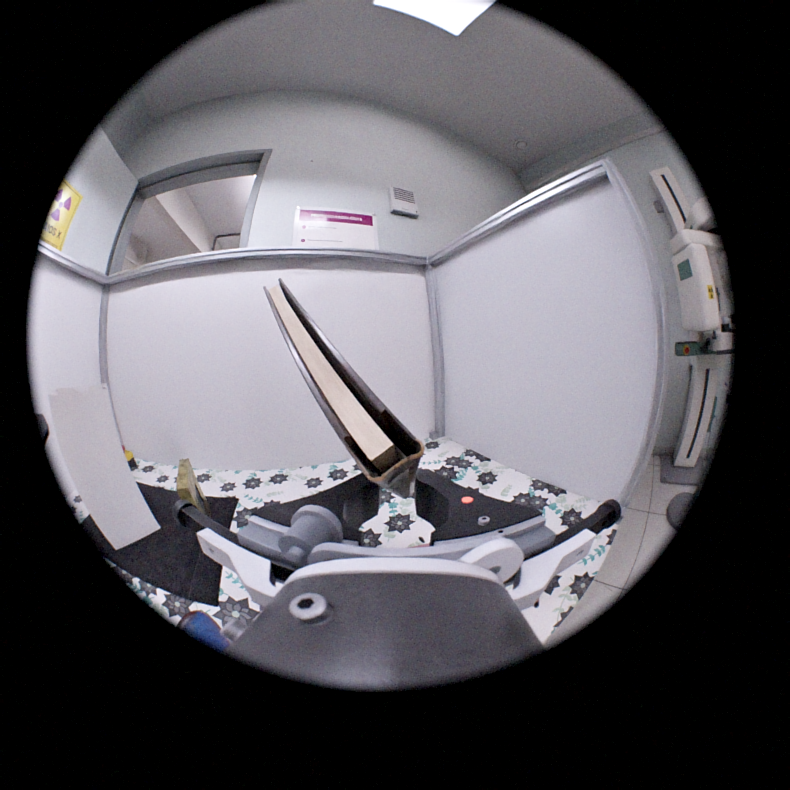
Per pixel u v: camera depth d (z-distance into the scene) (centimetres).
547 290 35.1
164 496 20.2
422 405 72.8
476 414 58.0
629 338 17.4
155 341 38.0
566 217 26.2
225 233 229.5
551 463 31.2
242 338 51.3
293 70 40.7
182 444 38.9
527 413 40.6
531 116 66.6
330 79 57.1
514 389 45.1
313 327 9.4
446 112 91.3
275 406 53.9
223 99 38.8
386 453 5.6
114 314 28.0
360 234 72.0
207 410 44.8
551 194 25.9
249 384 51.3
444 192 94.9
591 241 22.4
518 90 45.2
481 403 56.2
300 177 64.9
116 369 27.9
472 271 57.1
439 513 7.1
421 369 73.3
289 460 53.7
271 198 60.5
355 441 6.0
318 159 67.9
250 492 37.3
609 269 20.0
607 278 20.9
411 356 72.0
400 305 71.4
